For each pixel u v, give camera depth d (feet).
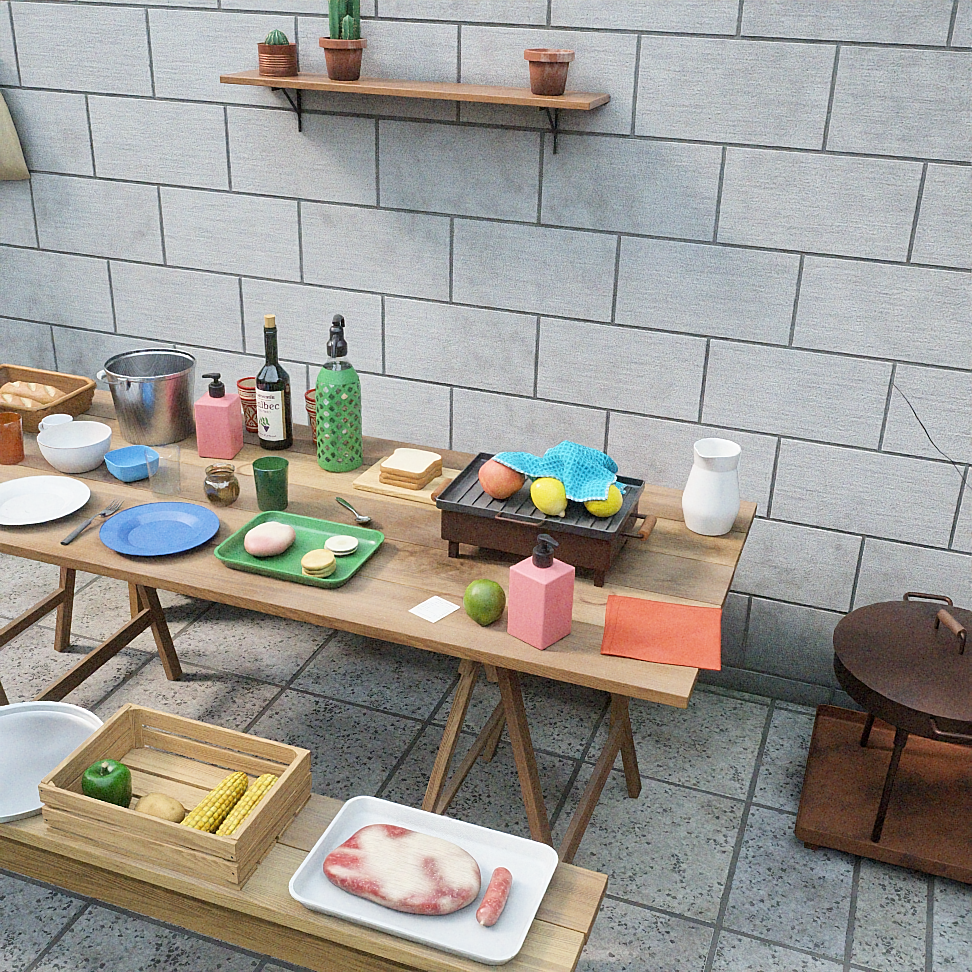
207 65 9.559
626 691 5.975
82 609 11.029
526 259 9.255
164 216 10.264
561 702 9.883
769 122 8.231
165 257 10.437
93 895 6.876
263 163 9.725
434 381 9.966
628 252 8.943
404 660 10.397
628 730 8.624
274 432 8.442
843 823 8.427
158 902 6.689
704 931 7.632
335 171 9.529
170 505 7.529
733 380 9.050
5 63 10.218
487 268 9.400
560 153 8.831
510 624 6.303
